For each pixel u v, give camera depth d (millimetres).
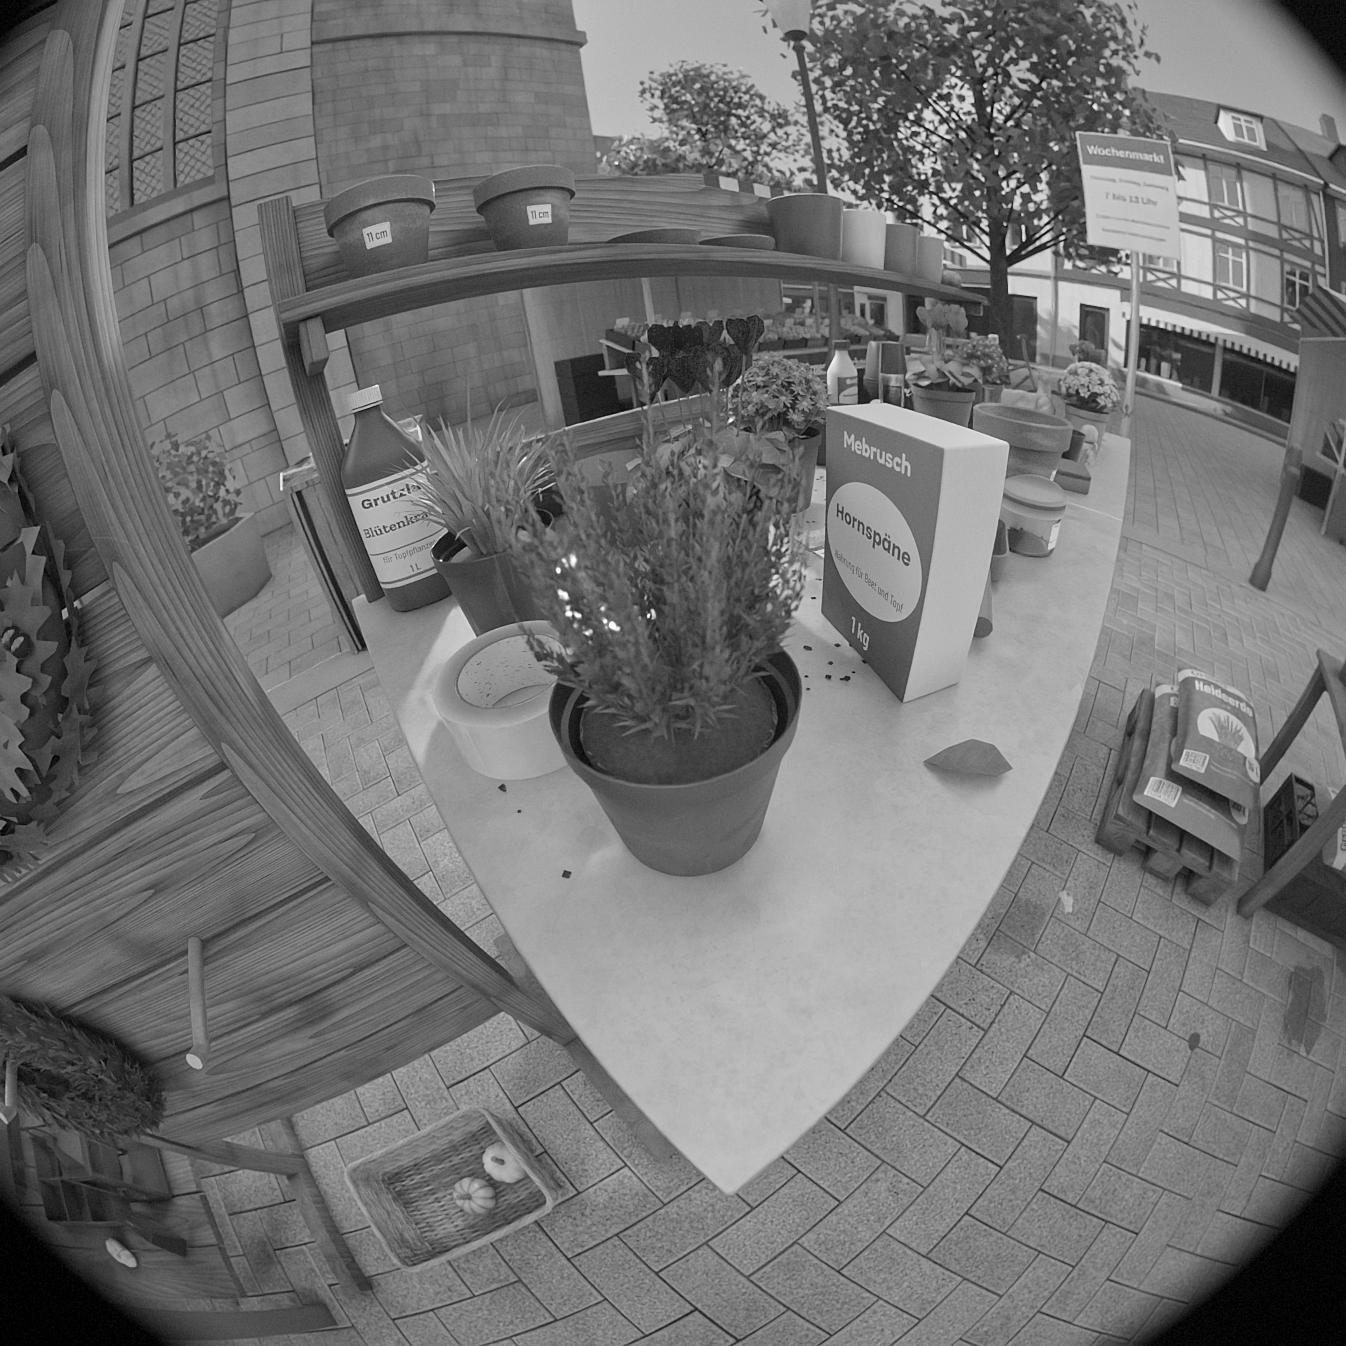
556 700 219
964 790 243
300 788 283
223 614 2765
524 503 186
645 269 519
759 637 167
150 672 198
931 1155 430
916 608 274
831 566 374
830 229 611
